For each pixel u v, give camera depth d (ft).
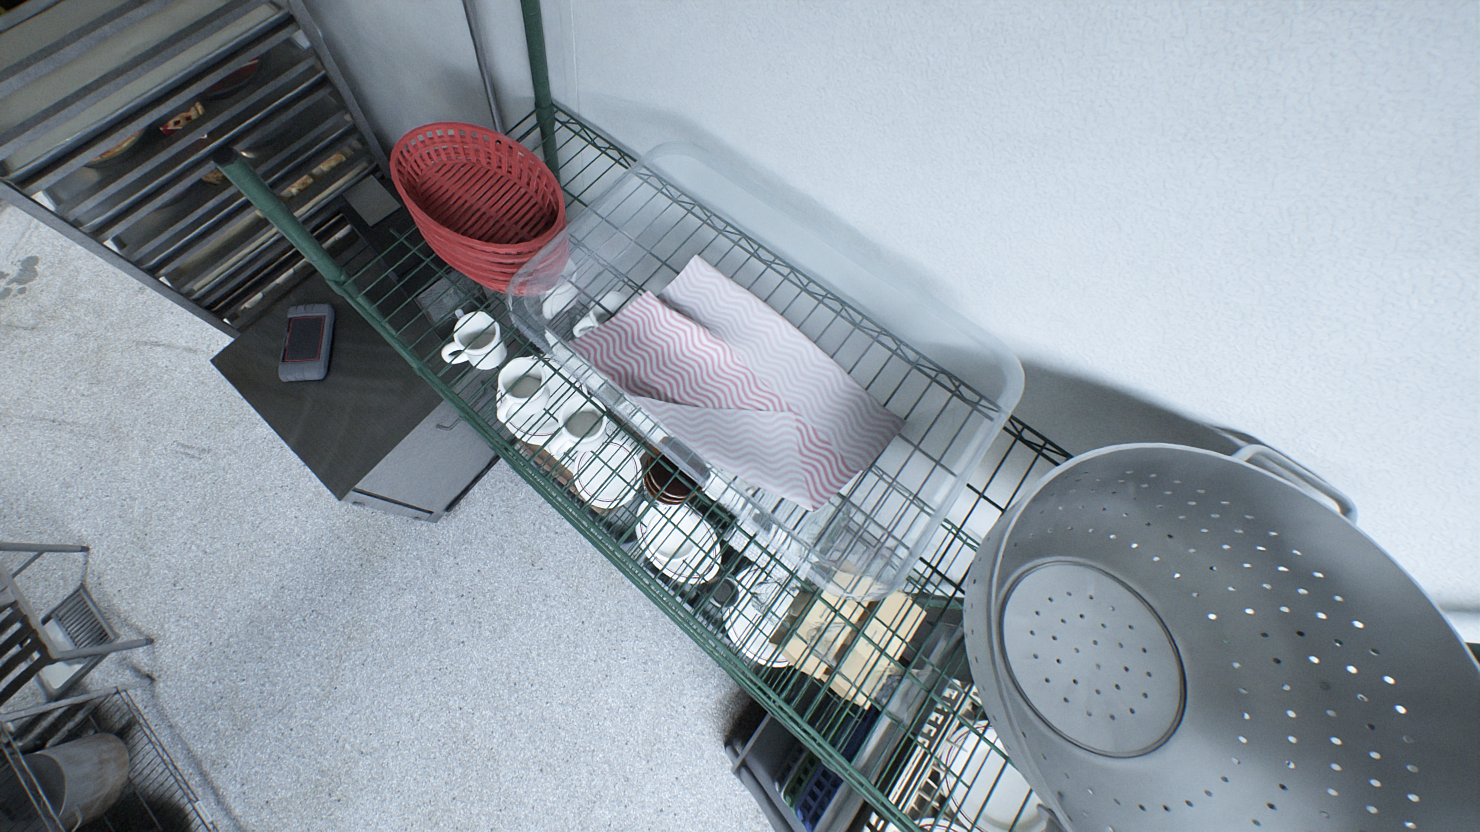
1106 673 1.662
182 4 3.738
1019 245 1.655
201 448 7.633
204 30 3.350
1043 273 1.667
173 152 3.669
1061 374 1.890
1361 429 1.379
